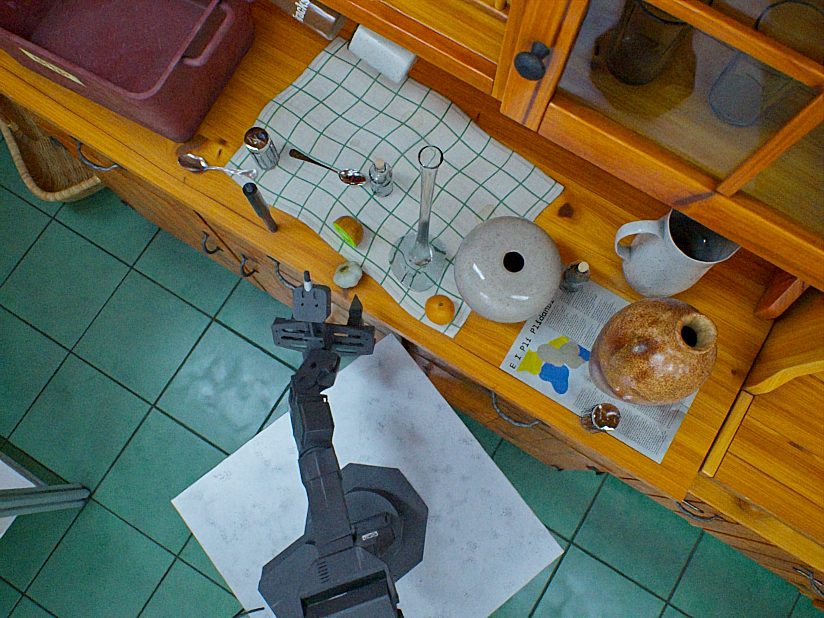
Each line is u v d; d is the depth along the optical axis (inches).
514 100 26.24
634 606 72.49
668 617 72.25
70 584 72.91
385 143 45.44
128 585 72.90
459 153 45.31
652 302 34.26
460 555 43.27
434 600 42.69
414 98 46.16
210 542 43.42
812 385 42.06
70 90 46.33
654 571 73.24
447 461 44.51
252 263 58.58
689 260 35.81
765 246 25.49
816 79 17.56
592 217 44.39
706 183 24.45
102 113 45.96
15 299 79.63
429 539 43.47
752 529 54.01
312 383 33.76
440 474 44.34
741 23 17.67
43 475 75.34
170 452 75.89
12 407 76.94
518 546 43.38
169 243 81.11
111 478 75.28
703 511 59.38
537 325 42.84
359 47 32.55
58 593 72.72
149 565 73.34
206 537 43.48
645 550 73.71
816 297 39.40
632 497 74.90
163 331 78.84
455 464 44.47
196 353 78.28
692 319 31.09
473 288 38.79
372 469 44.06
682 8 17.96
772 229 24.29
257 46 47.05
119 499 74.80
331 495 29.93
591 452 46.64
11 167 83.19
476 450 44.67
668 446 41.25
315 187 44.78
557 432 47.18
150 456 75.80
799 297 41.73
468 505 43.92
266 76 46.55
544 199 44.59
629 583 72.99
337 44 47.02
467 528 43.62
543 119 26.32
